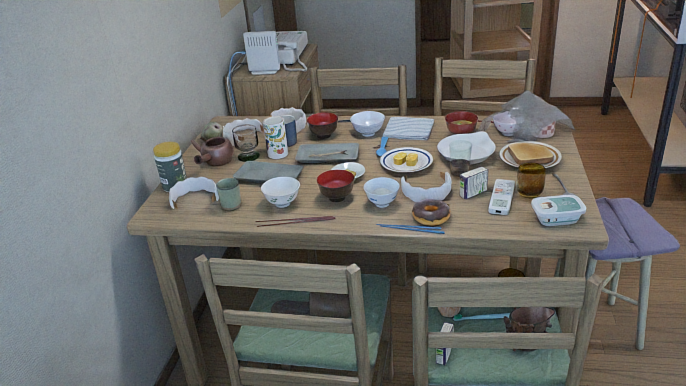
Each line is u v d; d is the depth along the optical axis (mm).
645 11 3060
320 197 1902
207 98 2576
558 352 1651
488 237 1664
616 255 1922
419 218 1719
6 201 1424
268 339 1770
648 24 3712
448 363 1645
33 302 1523
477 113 4038
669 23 2706
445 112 4088
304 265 1457
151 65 2093
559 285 1350
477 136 2112
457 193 1866
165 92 2199
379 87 4177
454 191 1877
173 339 2302
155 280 2151
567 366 1608
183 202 1935
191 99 2418
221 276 1517
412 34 3959
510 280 1359
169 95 2230
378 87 4178
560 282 1346
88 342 1759
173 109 2264
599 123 3786
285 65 2765
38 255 1538
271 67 2708
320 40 4072
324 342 1744
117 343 1913
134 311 2012
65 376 1656
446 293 1388
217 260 1498
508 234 1668
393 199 1804
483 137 2099
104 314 1837
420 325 1436
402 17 3913
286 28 3983
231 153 2134
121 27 1900
